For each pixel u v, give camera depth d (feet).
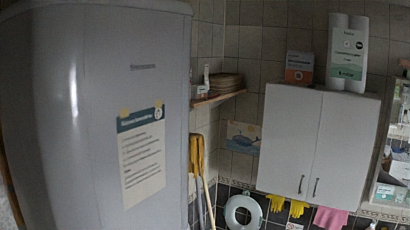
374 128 3.744
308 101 4.257
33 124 1.410
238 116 5.878
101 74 1.537
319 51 4.755
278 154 4.690
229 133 6.062
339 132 4.067
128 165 1.834
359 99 3.808
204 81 4.658
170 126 2.207
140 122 1.884
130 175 1.863
